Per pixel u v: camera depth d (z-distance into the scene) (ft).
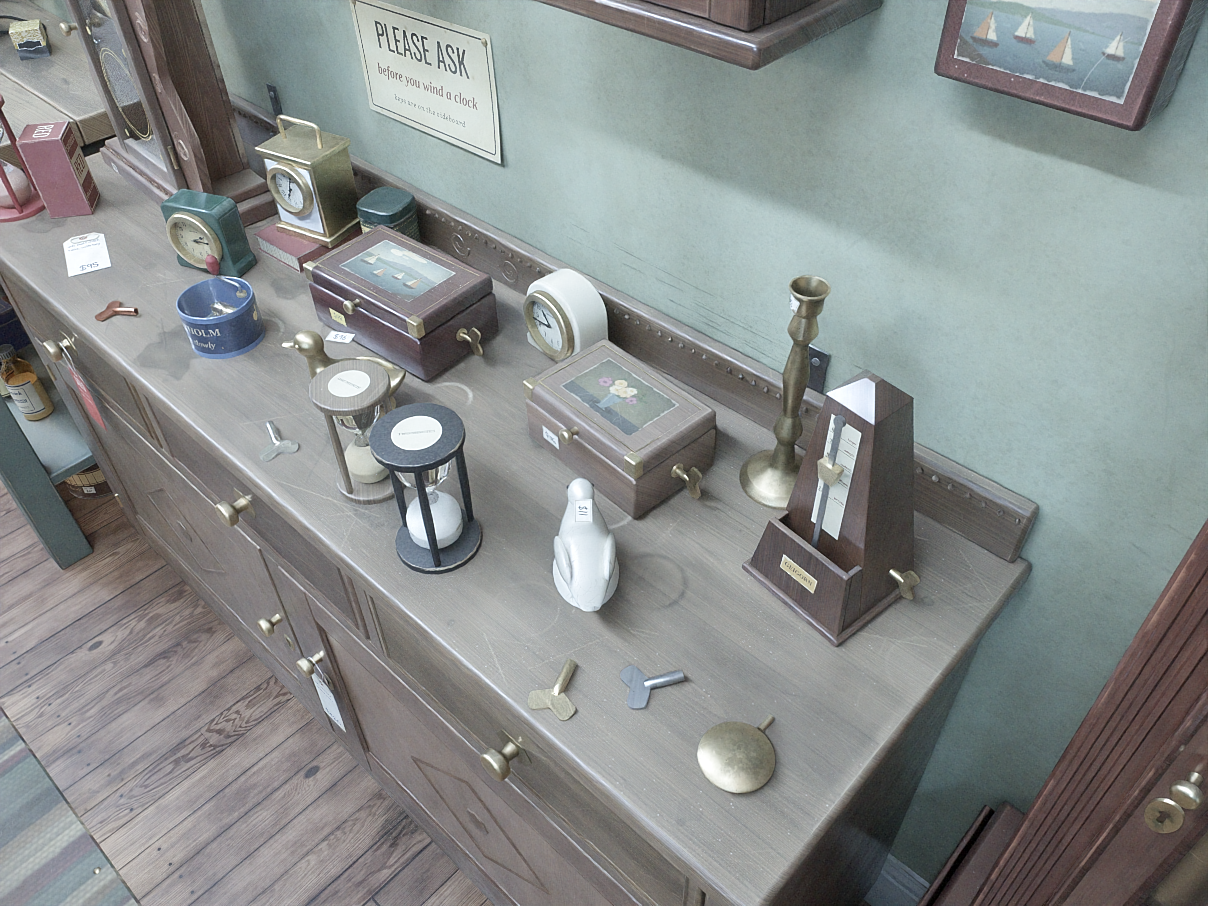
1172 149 2.128
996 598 2.901
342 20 4.113
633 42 3.049
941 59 2.211
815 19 2.217
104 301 4.160
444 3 3.590
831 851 3.005
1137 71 1.943
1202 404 2.379
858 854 3.568
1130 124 2.004
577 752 2.562
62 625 6.231
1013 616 3.196
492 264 4.156
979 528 3.002
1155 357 2.400
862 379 2.430
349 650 3.907
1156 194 2.200
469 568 3.031
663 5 2.262
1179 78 2.047
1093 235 2.349
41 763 5.520
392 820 5.228
